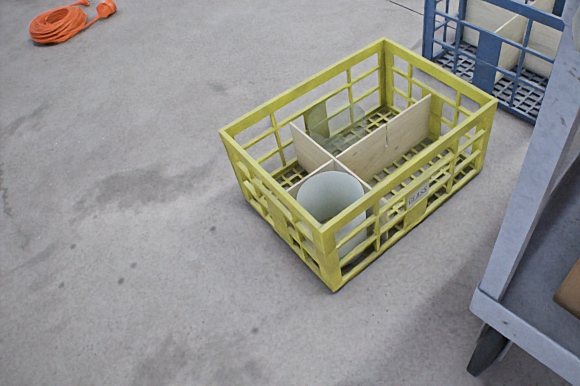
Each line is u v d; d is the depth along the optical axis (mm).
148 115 1101
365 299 749
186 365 692
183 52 1277
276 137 859
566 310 528
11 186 979
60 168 1005
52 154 1039
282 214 732
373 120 1026
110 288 790
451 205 860
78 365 697
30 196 954
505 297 547
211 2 1469
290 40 1268
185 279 794
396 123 854
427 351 685
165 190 935
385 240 805
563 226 606
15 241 873
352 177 743
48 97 1199
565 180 643
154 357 702
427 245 808
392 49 899
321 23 1317
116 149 1030
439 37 1230
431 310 728
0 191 972
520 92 1048
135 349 712
